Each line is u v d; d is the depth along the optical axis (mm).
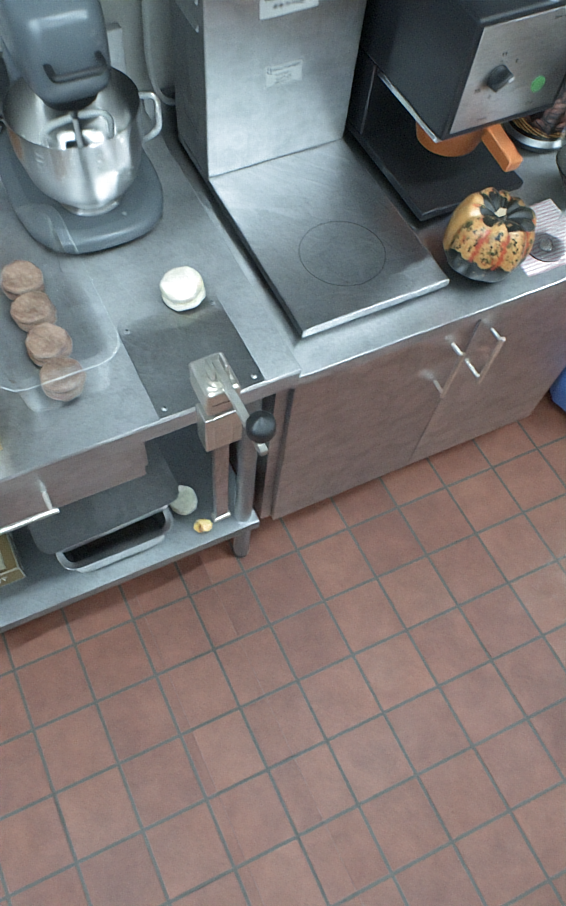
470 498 1958
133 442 1008
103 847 1563
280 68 1191
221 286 1098
